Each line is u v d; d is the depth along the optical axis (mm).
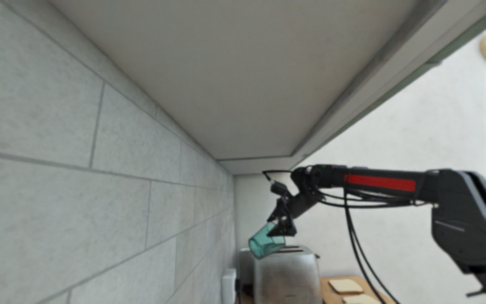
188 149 318
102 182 133
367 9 119
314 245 890
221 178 629
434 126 1005
